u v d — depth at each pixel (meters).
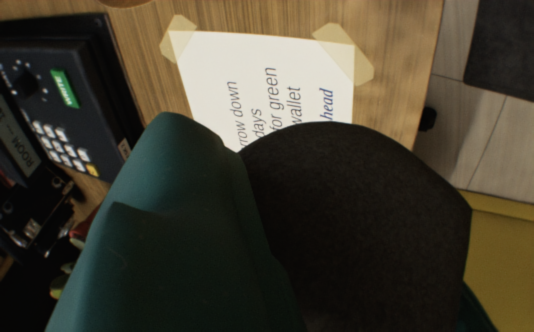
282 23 0.183
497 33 0.769
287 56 0.196
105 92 0.260
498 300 0.898
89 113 0.266
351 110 0.207
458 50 0.862
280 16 0.180
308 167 0.052
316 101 0.212
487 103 0.931
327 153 0.054
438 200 0.055
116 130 0.282
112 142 0.284
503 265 0.970
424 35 0.157
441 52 0.890
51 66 0.240
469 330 0.057
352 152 0.055
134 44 0.233
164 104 0.268
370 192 0.052
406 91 0.184
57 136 0.321
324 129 0.060
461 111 0.991
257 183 0.050
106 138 0.282
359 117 0.209
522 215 1.073
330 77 0.196
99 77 0.249
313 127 0.060
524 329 0.813
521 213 1.080
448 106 1.000
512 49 0.777
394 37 0.164
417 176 0.056
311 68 0.196
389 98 0.191
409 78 0.177
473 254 1.020
